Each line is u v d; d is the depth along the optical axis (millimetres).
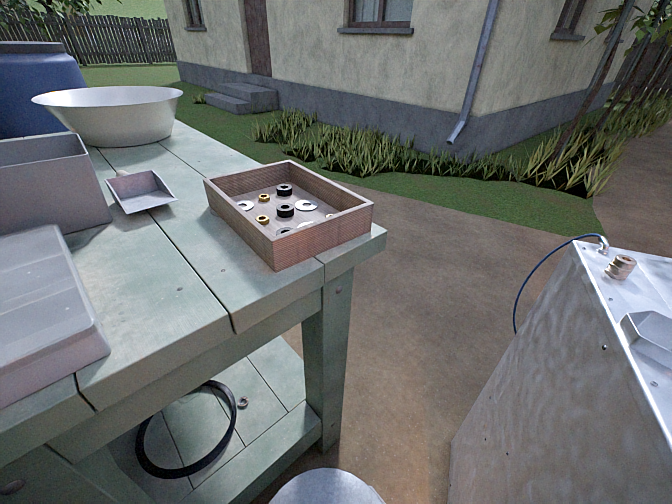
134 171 710
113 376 292
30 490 329
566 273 515
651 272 452
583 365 405
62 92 890
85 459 396
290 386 913
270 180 629
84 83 1329
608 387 348
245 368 958
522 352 615
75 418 285
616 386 336
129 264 427
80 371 291
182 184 656
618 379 336
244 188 600
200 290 387
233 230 508
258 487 754
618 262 430
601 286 423
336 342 668
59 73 1200
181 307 362
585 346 411
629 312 357
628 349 336
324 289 538
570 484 371
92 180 467
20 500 326
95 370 292
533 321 600
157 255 445
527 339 607
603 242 490
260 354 1001
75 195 463
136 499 511
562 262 540
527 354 589
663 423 271
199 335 342
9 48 1083
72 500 374
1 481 302
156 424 815
